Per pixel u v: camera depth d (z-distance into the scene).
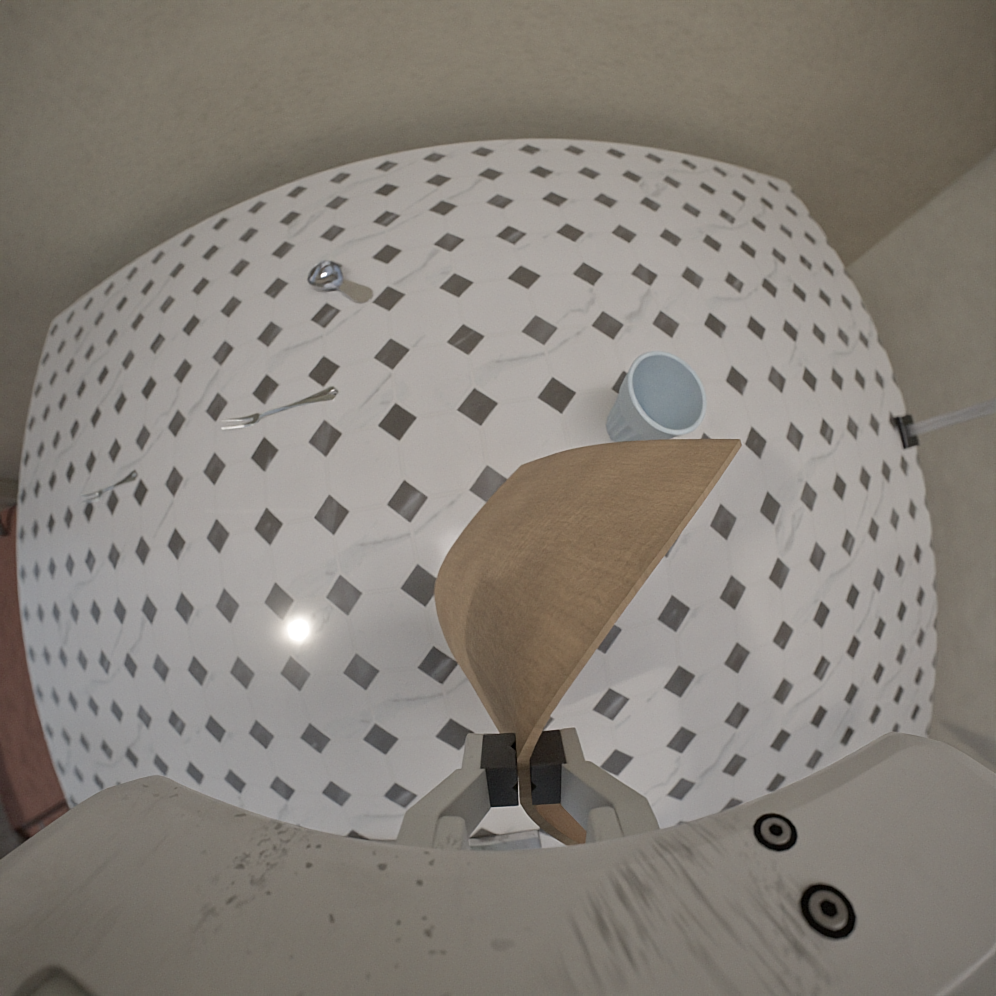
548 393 0.329
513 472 0.318
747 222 0.381
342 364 0.329
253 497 0.310
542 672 0.085
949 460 0.553
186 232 0.364
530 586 0.122
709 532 0.315
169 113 0.210
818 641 0.301
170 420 0.319
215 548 0.302
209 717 0.276
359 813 0.269
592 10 0.207
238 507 0.309
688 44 0.237
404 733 0.285
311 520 0.309
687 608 0.306
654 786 0.279
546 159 0.382
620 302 0.345
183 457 0.314
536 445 0.322
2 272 0.232
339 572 0.304
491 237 0.354
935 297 0.473
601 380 0.332
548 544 0.137
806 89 0.251
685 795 0.277
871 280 0.673
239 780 0.266
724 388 0.336
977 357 0.403
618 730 0.289
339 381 0.327
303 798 0.268
